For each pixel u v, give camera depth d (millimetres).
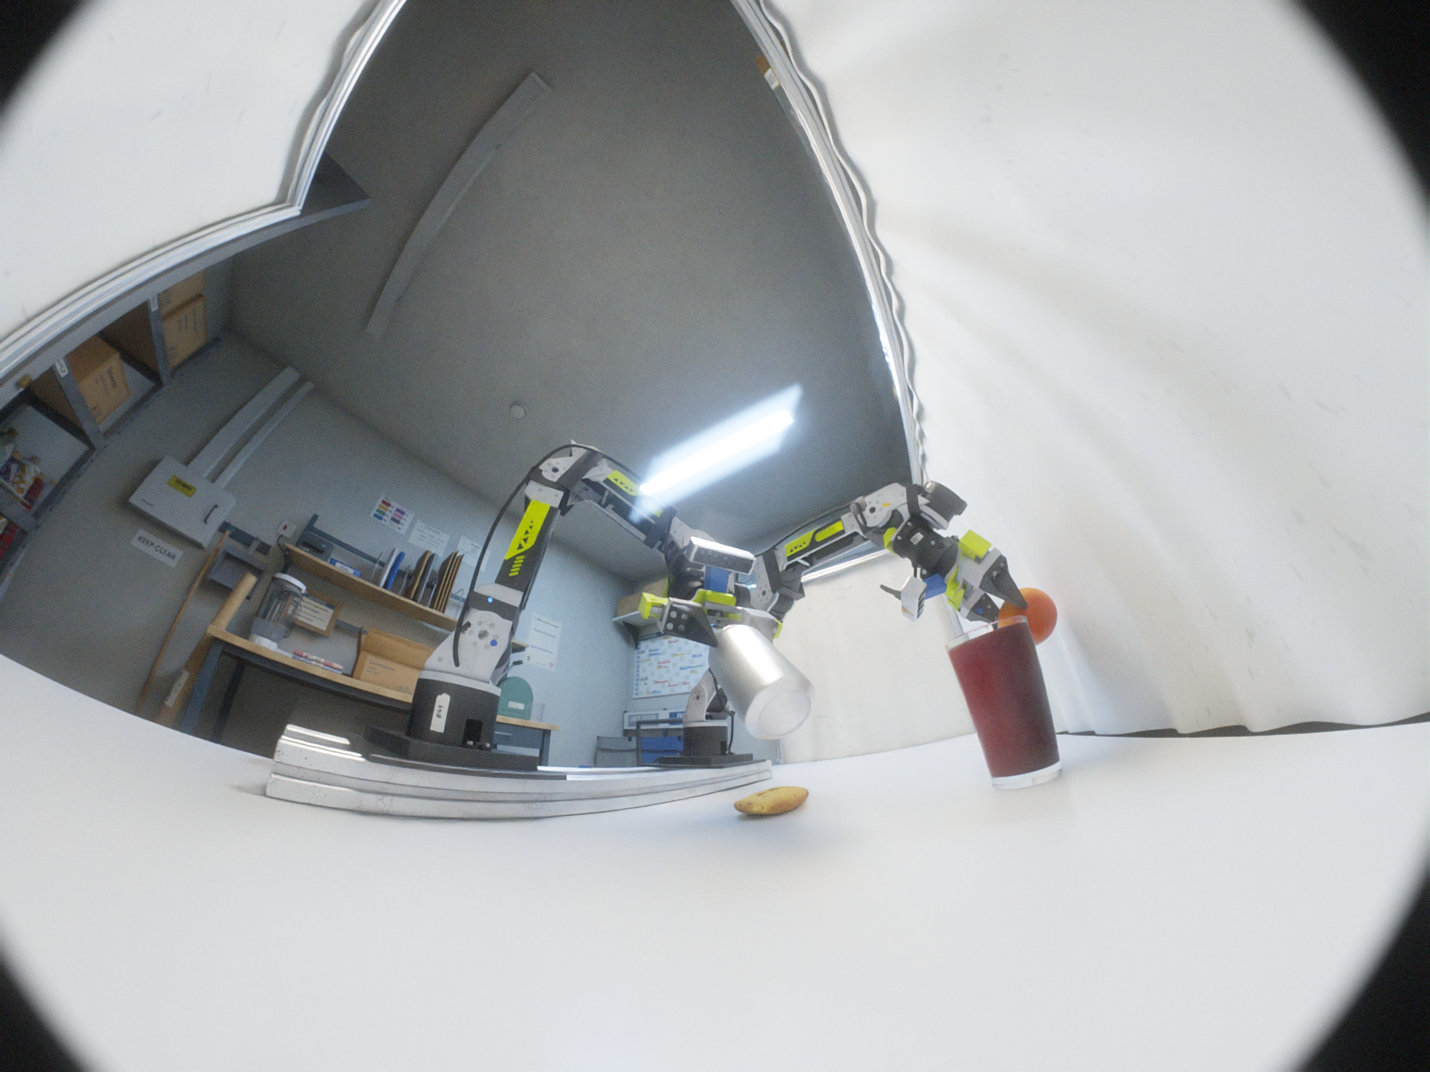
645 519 569
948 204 210
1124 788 91
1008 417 306
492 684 330
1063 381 193
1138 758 114
